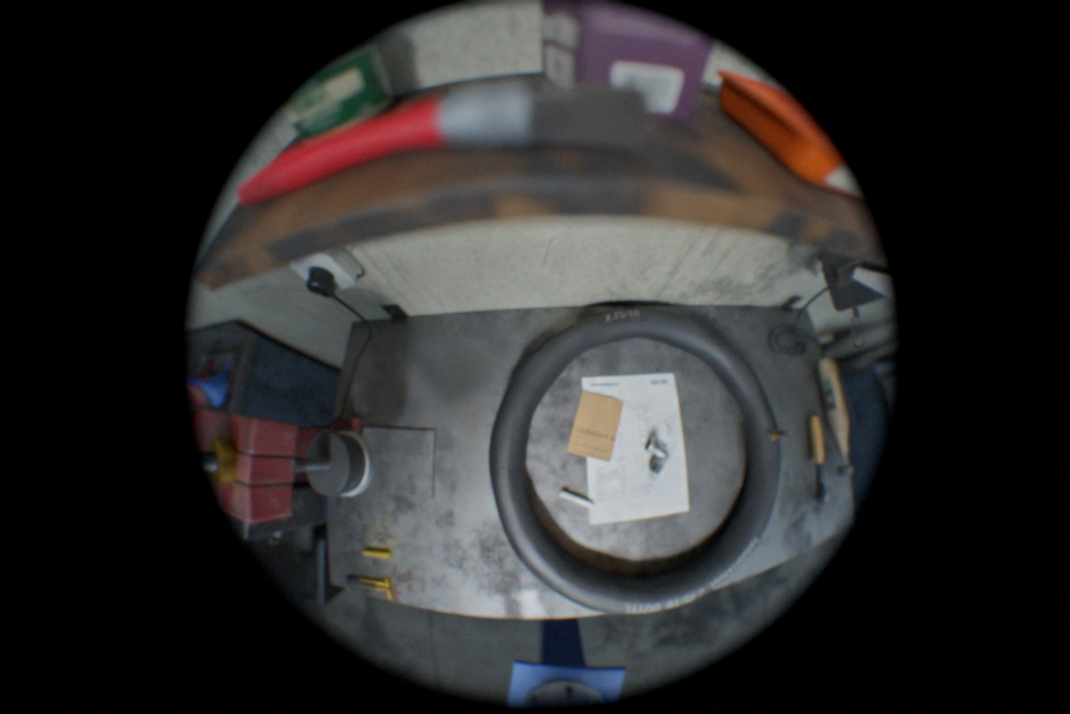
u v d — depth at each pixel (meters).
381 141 0.078
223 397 0.381
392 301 0.453
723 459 0.386
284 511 0.144
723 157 0.088
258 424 0.138
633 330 0.426
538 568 0.289
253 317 0.435
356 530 0.352
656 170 0.080
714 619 0.804
